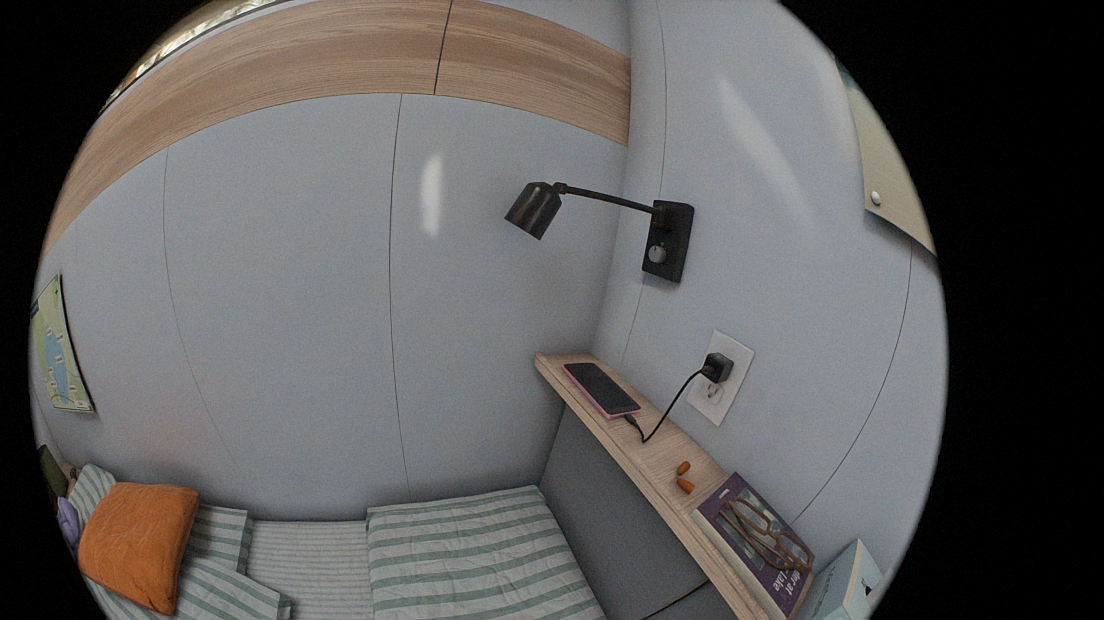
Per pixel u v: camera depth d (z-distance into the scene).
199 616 0.145
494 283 0.442
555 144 0.355
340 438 0.487
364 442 0.509
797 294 0.178
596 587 0.449
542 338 0.522
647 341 0.428
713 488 0.254
